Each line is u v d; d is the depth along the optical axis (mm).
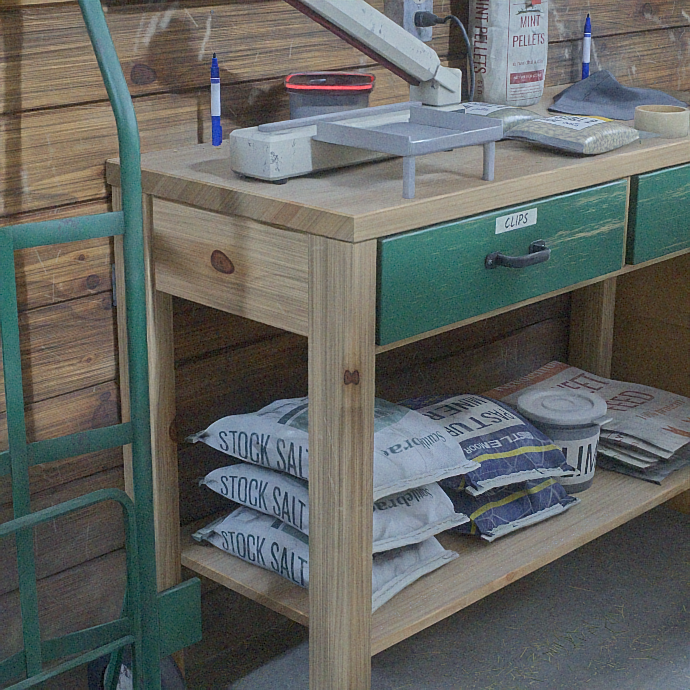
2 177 2001
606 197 2163
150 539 1968
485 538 2276
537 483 2426
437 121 2041
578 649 2541
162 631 2041
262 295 1958
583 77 2842
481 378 2890
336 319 1852
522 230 2033
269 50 2298
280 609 2136
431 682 2436
